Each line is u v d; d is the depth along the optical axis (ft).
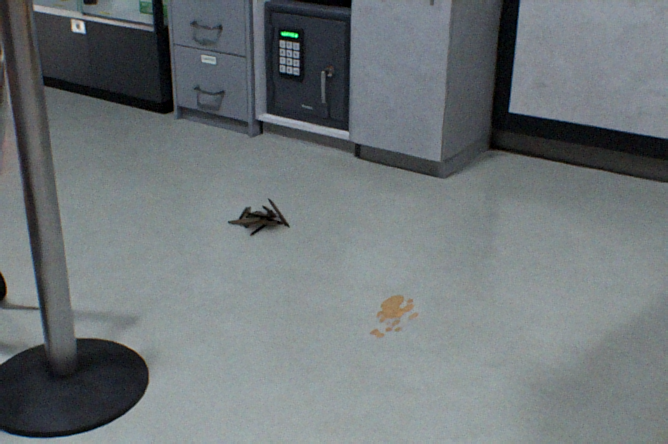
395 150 9.515
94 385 5.675
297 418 5.555
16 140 5.070
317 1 10.087
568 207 8.751
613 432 5.451
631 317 6.758
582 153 9.862
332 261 7.601
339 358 6.195
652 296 7.069
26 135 5.024
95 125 11.071
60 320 5.548
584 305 6.924
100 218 8.407
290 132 10.502
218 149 10.269
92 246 7.837
